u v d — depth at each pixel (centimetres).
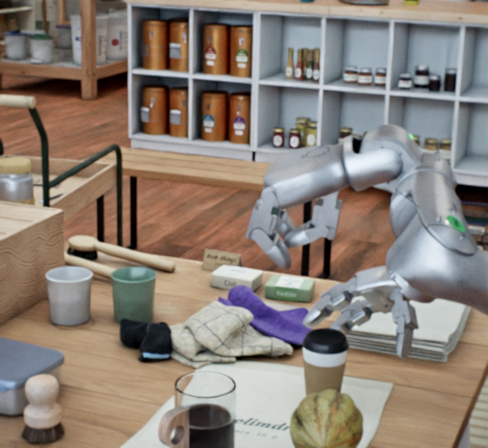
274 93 612.4
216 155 606.6
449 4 589.5
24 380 149.4
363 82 573.3
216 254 213.2
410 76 562.4
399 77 564.7
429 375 167.7
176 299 197.4
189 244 489.4
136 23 610.3
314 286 201.1
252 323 176.6
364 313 158.9
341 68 603.2
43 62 857.9
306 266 420.1
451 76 557.9
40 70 852.8
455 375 167.9
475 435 315.4
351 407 137.9
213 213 539.9
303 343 153.3
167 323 185.9
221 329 168.8
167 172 430.8
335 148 110.7
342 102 610.9
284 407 155.5
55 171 358.8
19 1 1122.3
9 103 280.7
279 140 595.9
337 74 597.1
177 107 613.5
